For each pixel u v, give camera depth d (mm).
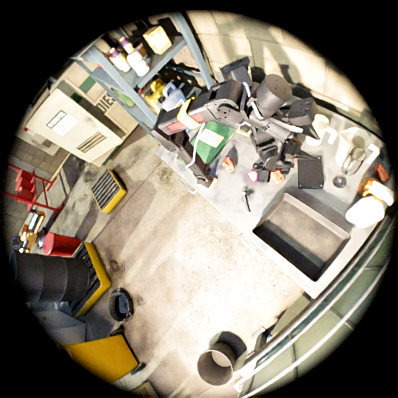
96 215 2603
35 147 3127
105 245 2336
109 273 2164
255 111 336
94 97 1984
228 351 1264
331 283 863
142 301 1858
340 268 578
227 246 1670
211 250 1721
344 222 615
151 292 1847
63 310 2346
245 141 896
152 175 2357
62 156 3640
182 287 1727
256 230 735
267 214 713
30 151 3096
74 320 2125
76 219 2806
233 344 1388
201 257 1741
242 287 1508
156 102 1264
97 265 2142
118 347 1599
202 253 1749
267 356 814
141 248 2072
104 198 2458
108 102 2122
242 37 736
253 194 796
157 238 2022
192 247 1812
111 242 2305
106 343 1536
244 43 759
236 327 1424
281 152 391
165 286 1804
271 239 706
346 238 579
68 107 1693
